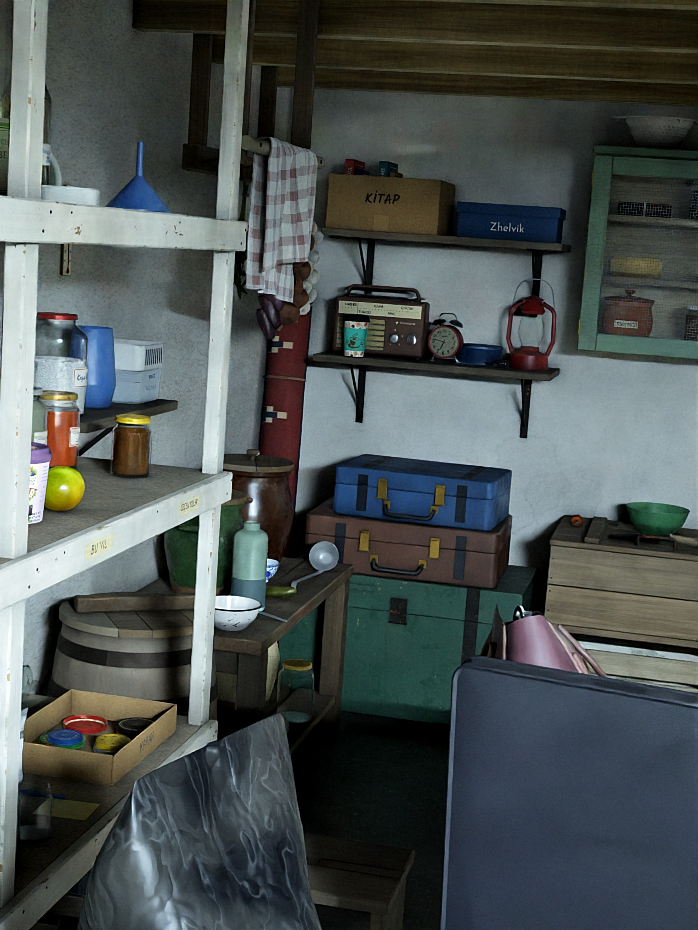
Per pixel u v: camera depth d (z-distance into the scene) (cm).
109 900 159.9
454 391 500.6
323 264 505.3
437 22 345.0
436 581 453.6
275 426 495.5
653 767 168.0
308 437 514.0
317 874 247.8
